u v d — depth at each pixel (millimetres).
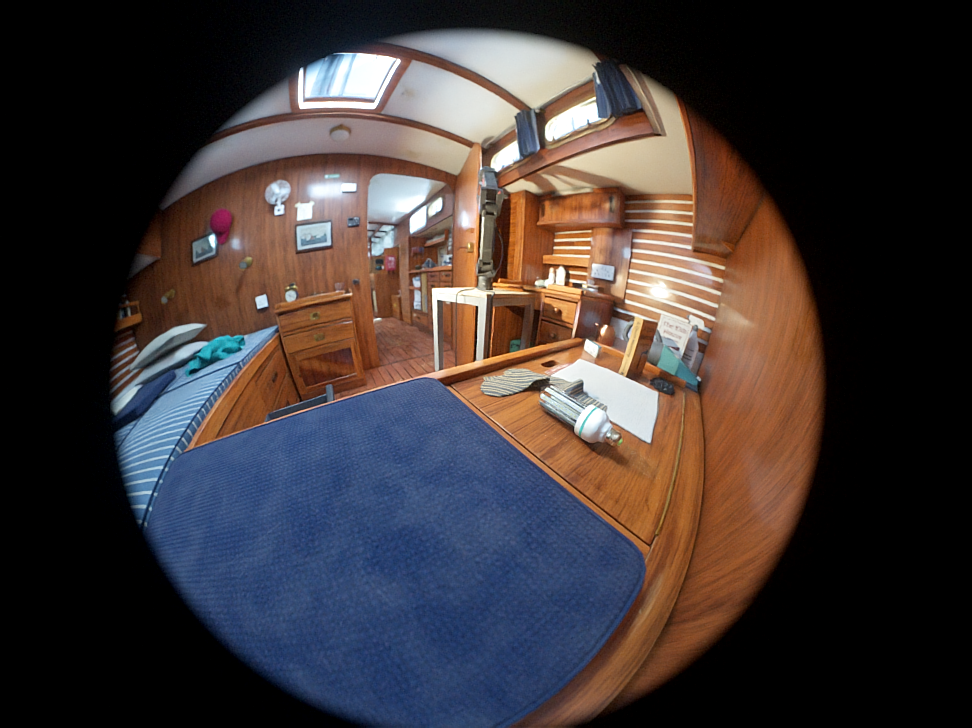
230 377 430
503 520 158
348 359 1353
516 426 348
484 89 323
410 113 493
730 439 163
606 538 132
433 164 1129
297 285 1104
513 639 69
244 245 694
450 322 2240
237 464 155
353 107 329
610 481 235
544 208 1049
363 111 385
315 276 1161
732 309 279
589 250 1066
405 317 3445
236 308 849
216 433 282
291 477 164
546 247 1287
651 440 298
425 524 150
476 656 58
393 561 117
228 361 512
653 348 598
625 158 365
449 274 1979
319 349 1187
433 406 311
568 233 1163
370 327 1617
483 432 267
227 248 607
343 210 1030
